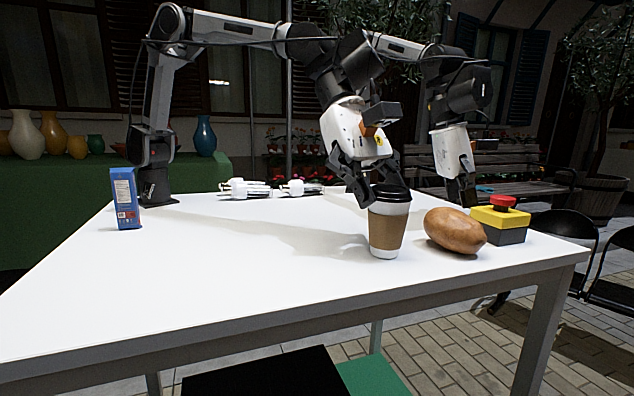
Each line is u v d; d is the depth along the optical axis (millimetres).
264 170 3451
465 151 573
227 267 413
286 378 845
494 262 448
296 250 474
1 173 1463
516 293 2065
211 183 1824
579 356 1502
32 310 311
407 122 4108
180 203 727
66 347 262
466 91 520
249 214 653
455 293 432
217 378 839
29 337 273
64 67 2782
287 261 435
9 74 2652
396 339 1591
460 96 533
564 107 5119
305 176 3205
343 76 466
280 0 3234
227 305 327
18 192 1503
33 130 1690
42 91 2759
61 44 2726
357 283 379
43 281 366
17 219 1527
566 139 5390
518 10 4133
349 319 376
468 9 3857
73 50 2760
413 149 2686
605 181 2979
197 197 788
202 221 600
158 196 696
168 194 717
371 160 467
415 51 623
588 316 1828
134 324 293
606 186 2992
